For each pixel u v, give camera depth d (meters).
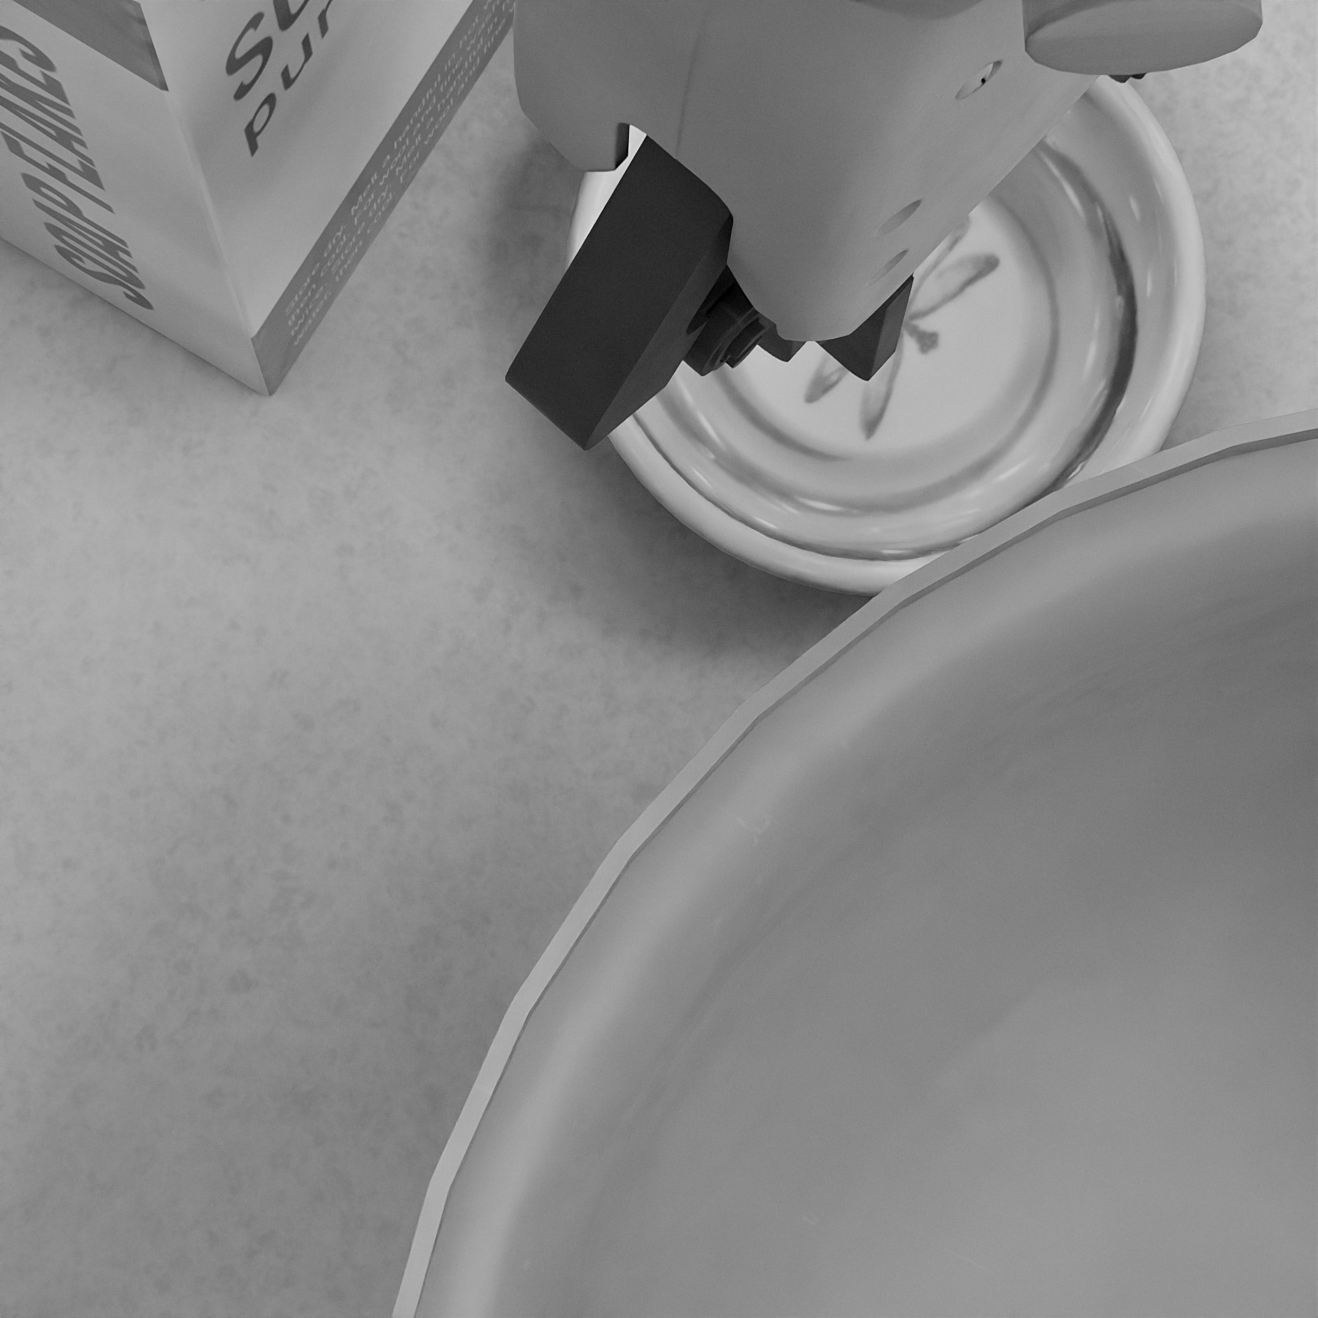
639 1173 0.537
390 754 0.600
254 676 0.602
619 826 0.599
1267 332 0.615
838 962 0.558
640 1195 0.540
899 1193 0.585
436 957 0.594
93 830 0.597
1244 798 0.577
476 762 0.600
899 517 0.597
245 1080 0.590
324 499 0.607
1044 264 0.607
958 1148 0.586
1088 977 0.589
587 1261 0.527
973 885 0.568
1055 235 0.607
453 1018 0.593
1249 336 0.615
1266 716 0.563
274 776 0.599
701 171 0.392
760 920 0.520
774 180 0.382
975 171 0.398
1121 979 0.591
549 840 0.598
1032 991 0.587
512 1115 0.483
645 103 0.388
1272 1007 0.591
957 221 0.421
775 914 0.525
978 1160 0.586
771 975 0.544
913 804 0.536
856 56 0.351
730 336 0.445
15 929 0.594
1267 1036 0.590
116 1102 0.589
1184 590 0.510
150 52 0.459
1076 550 0.497
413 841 0.598
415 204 0.616
